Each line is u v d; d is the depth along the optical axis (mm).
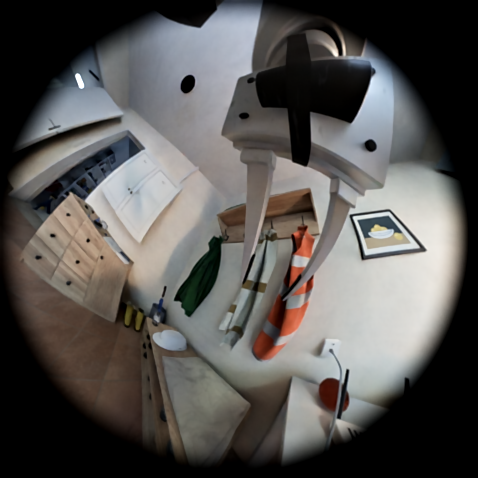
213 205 1769
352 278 156
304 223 559
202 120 671
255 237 69
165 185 984
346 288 162
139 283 765
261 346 203
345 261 243
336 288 217
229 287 693
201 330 506
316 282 340
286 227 688
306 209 622
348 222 302
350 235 265
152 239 1028
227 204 1767
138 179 672
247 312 463
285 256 583
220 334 428
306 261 352
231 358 233
